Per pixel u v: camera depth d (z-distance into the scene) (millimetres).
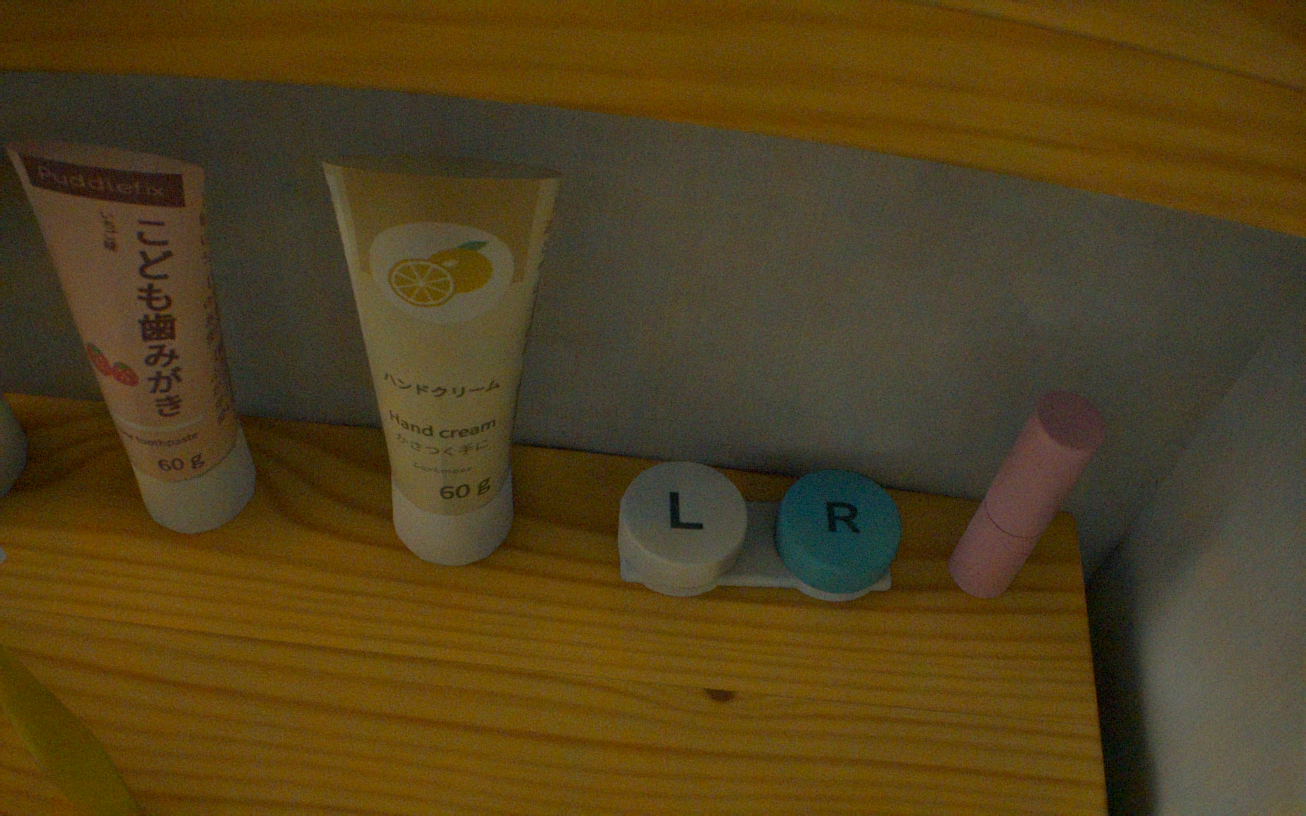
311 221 279
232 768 288
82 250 243
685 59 93
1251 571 296
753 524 339
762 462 354
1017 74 93
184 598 308
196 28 90
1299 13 94
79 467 322
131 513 318
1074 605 346
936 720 322
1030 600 345
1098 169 100
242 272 294
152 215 236
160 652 300
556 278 294
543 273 293
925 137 99
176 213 236
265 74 95
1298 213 102
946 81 94
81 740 233
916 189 266
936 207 270
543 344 315
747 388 326
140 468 295
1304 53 91
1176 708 329
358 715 300
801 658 326
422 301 251
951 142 99
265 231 282
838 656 328
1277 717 276
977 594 342
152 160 228
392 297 250
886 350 311
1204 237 271
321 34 91
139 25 90
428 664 310
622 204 273
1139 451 340
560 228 280
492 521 316
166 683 296
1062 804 315
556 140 258
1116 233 272
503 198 234
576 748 304
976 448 343
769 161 261
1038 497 302
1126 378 315
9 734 282
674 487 328
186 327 259
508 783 297
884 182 265
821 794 308
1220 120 95
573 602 324
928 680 328
